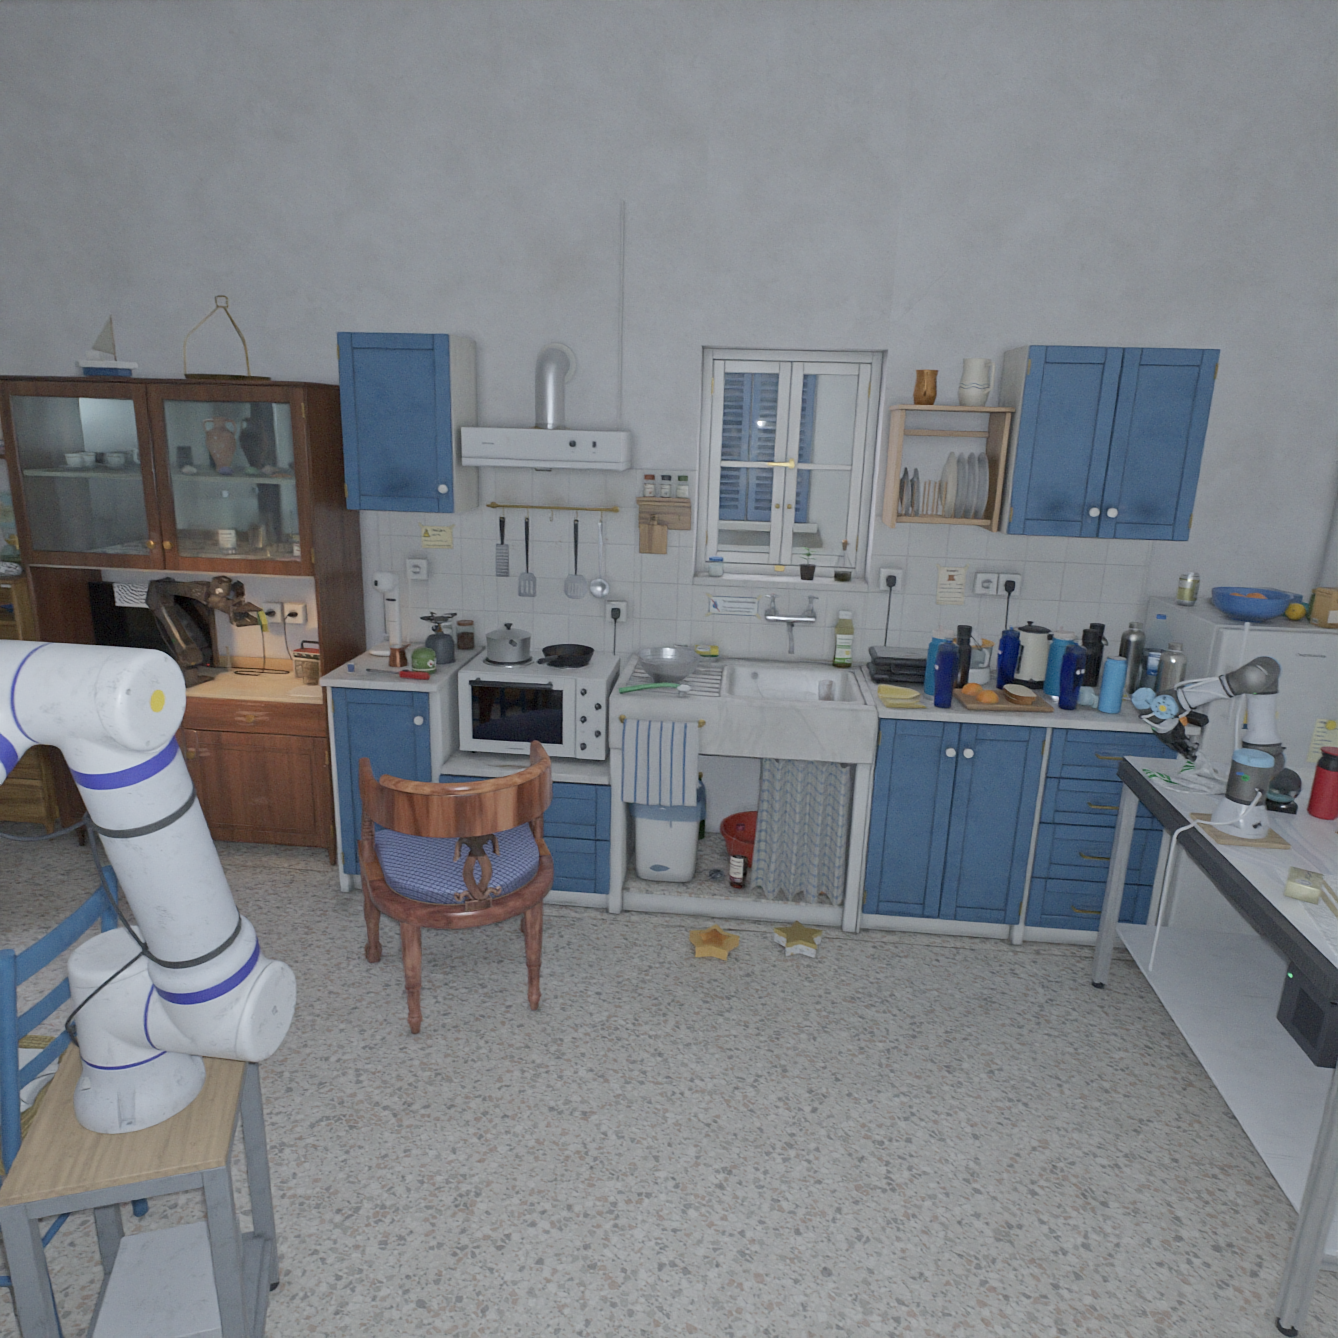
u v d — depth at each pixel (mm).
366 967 3113
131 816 1228
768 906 3458
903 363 3446
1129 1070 2708
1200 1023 2558
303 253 3571
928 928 3413
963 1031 2866
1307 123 3120
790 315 3445
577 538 3678
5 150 3590
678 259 3436
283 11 3363
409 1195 2204
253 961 1456
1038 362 3093
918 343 3423
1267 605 2988
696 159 3345
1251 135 3146
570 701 3403
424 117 3404
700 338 3498
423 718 3353
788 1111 2511
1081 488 3186
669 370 3539
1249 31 3072
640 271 3461
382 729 3388
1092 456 3150
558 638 3845
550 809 3397
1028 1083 2643
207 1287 1684
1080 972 3198
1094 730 3110
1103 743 3117
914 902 3341
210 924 1371
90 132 3540
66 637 3802
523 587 3748
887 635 3699
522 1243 2084
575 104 3341
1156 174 3205
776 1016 2915
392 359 3320
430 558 3816
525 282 3513
